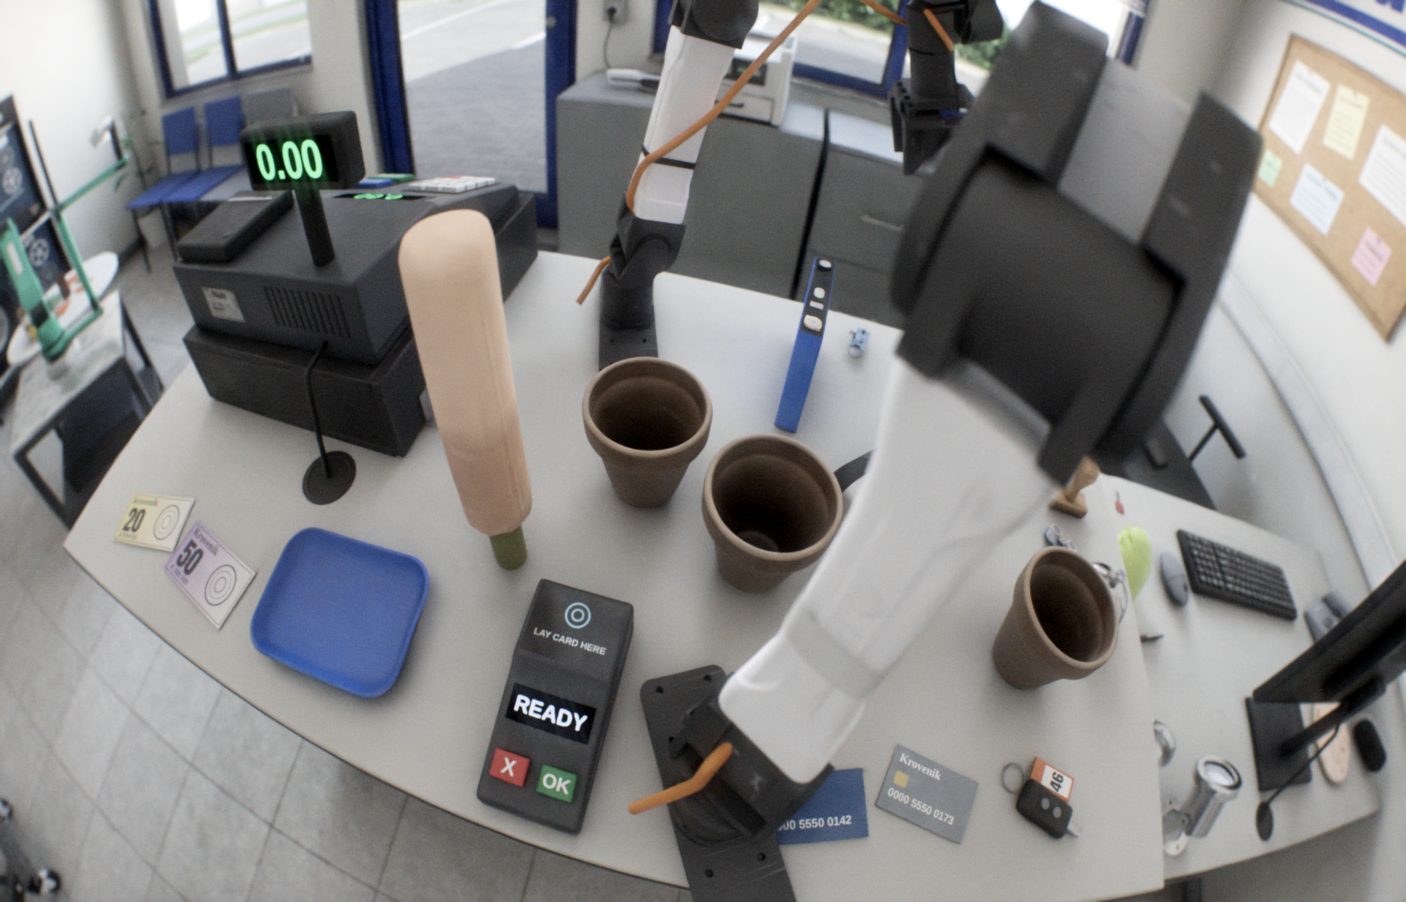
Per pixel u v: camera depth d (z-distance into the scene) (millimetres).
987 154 142
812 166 1678
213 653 388
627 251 610
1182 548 791
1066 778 392
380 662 417
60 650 1009
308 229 409
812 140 1616
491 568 490
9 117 1054
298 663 394
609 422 535
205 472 506
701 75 487
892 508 184
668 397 542
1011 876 347
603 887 1044
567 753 372
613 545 519
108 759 888
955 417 160
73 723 896
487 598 472
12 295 1506
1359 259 677
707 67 481
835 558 209
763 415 640
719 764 286
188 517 467
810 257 1913
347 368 486
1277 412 1071
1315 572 792
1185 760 550
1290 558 813
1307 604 730
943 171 140
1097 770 401
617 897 1033
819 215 1794
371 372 485
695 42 455
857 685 217
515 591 480
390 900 936
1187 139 103
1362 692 367
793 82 1846
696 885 338
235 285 448
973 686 458
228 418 559
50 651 989
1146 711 437
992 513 159
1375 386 656
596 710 389
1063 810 369
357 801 1063
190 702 1086
